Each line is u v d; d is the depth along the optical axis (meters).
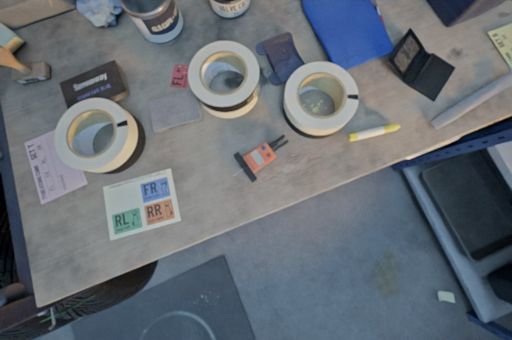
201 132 0.384
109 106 0.344
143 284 0.812
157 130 0.374
